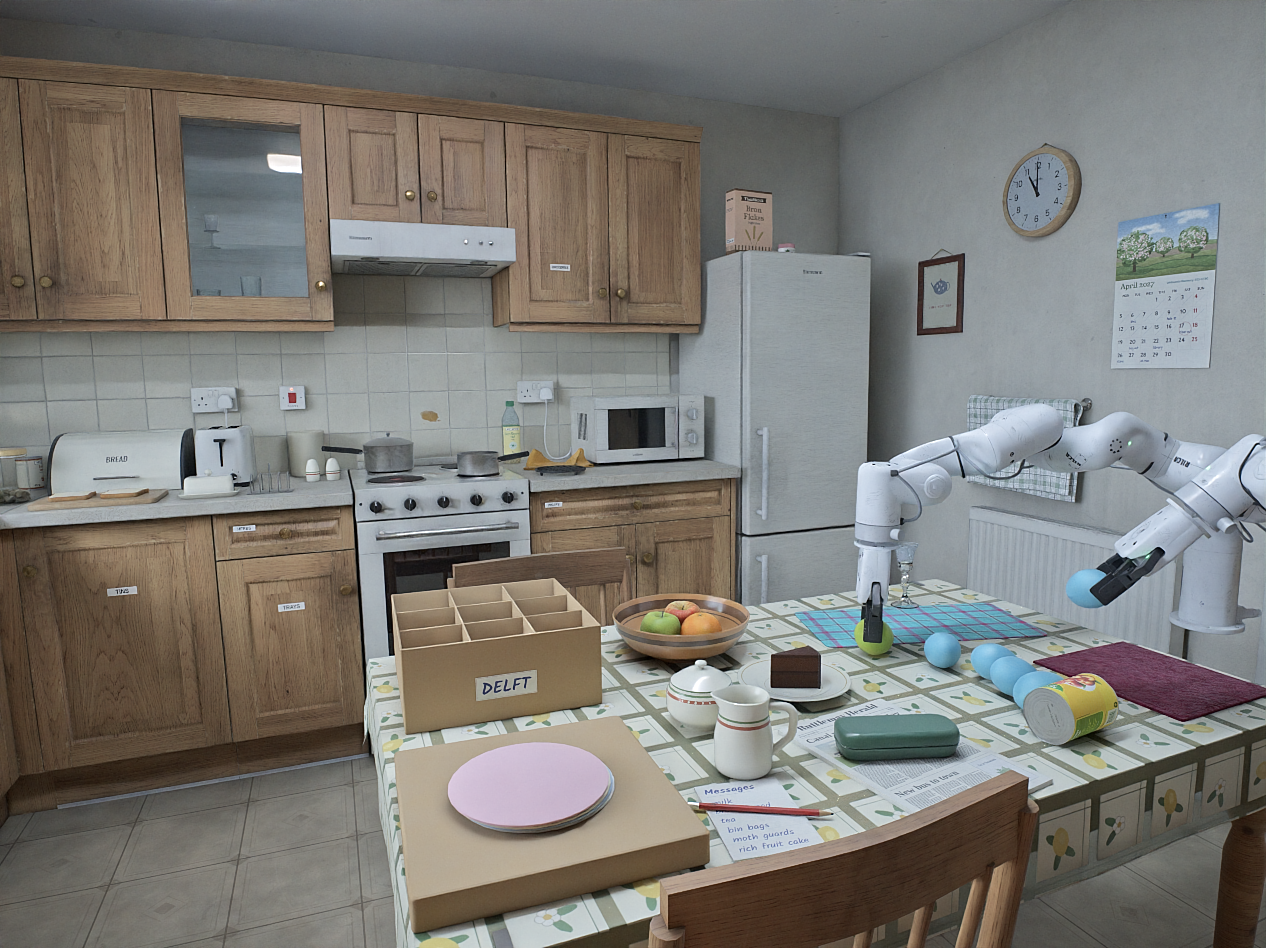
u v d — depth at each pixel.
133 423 2.633
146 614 2.195
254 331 2.495
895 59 2.882
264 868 1.948
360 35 2.610
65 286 2.264
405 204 2.594
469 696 1.102
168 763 2.316
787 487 2.924
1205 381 2.118
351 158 2.521
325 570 2.366
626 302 2.927
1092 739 1.031
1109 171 2.341
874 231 3.378
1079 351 2.483
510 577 1.584
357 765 2.481
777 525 2.926
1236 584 1.423
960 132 2.885
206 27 2.507
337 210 2.517
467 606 1.282
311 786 2.351
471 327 3.028
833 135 3.548
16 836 2.074
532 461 2.888
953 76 2.896
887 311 3.334
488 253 2.589
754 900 0.571
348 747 2.515
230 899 1.827
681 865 0.771
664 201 2.939
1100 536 2.343
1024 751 1.004
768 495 2.896
